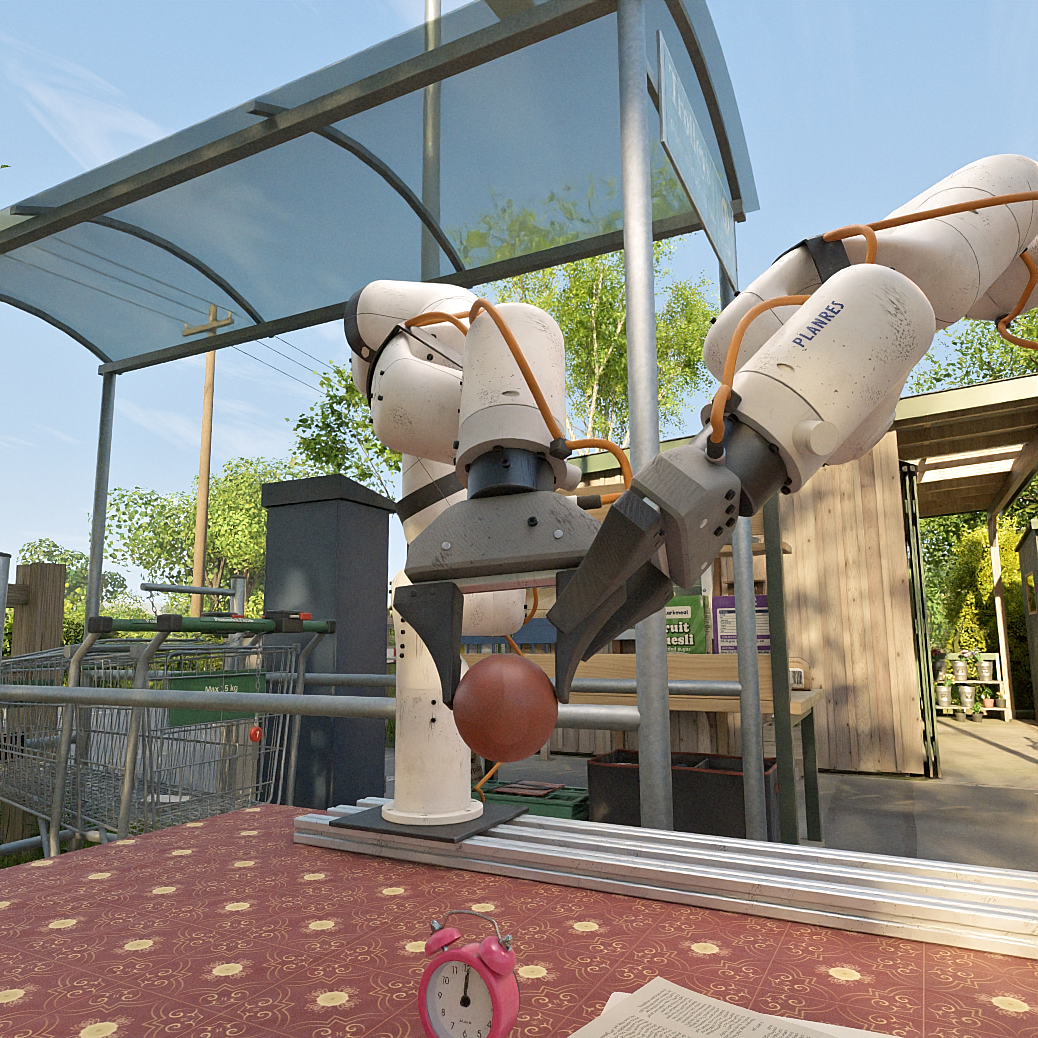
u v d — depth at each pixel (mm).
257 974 578
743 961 596
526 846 825
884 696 5506
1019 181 590
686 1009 516
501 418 491
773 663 1981
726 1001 530
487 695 403
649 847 813
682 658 2110
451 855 852
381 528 3356
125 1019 510
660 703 1125
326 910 715
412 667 937
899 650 5500
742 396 436
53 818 1907
